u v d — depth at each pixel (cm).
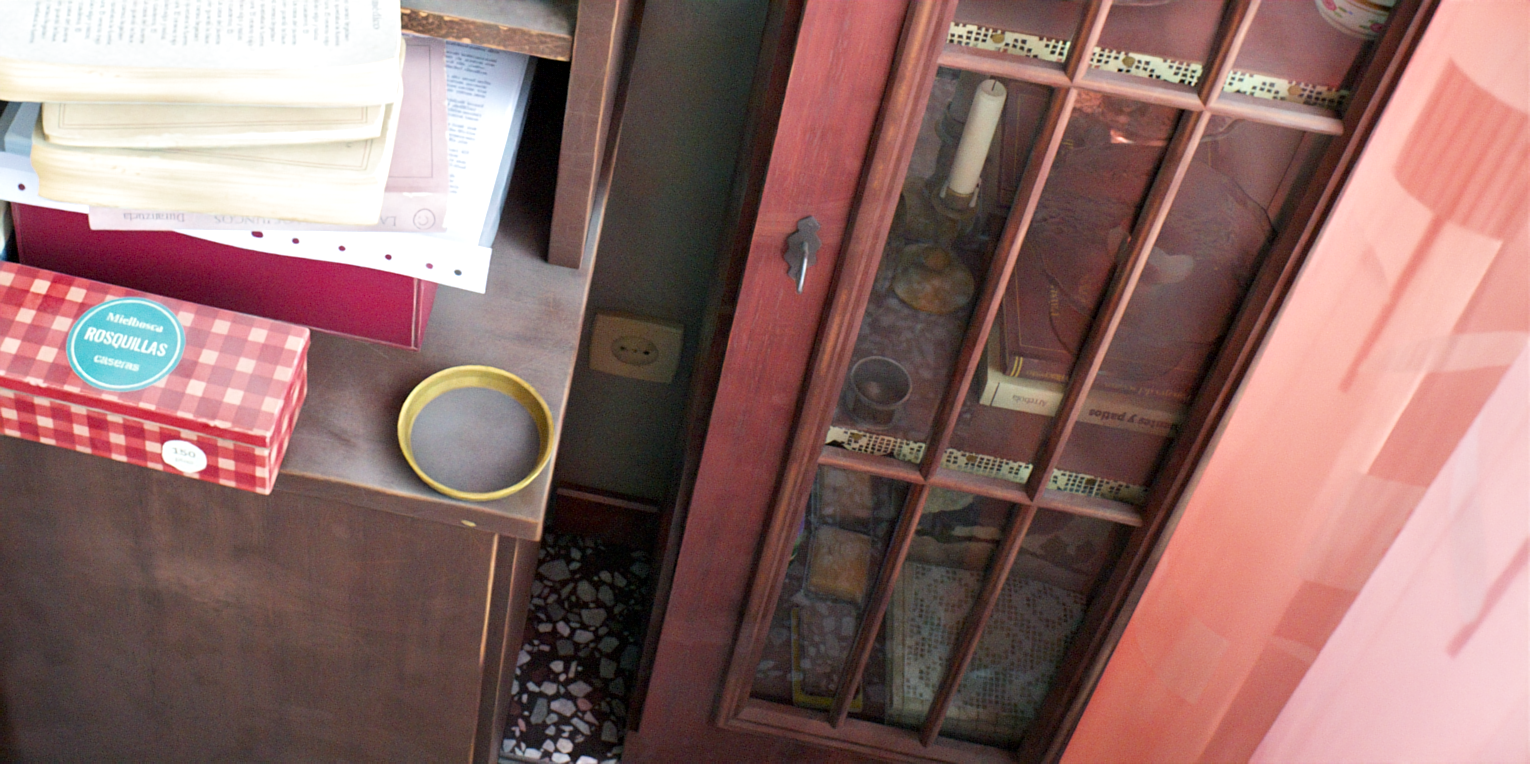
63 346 114.2
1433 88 87.1
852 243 127.4
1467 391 94.5
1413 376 94.8
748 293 133.6
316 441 118.0
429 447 117.9
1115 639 150.9
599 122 119.4
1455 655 79.2
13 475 124.5
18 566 131.9
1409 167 89.4
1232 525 108.1
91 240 122.0
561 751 180.8
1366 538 103.2
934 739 167.6
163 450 114.3
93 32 107.5
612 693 185.2
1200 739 118.9
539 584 192.9
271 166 106.9
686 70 154.1
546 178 134.3
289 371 114.0
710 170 160.9
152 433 113.4
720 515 151.1
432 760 139.2
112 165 107.2
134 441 114.3
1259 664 112.5
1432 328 92.6
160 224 112.0
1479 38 83.9
